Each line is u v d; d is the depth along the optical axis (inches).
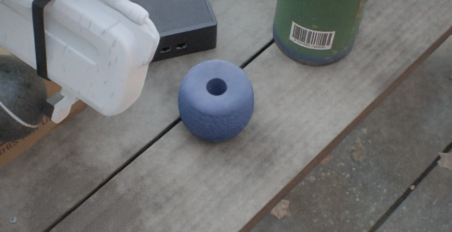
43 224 29.68
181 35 33.08
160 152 31.66
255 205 30.43
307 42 33.05
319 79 34.04
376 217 64.58
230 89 30.48
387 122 70.01
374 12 36.36
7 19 20.94
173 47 33.67
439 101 71.51
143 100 33.09
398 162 67.67
